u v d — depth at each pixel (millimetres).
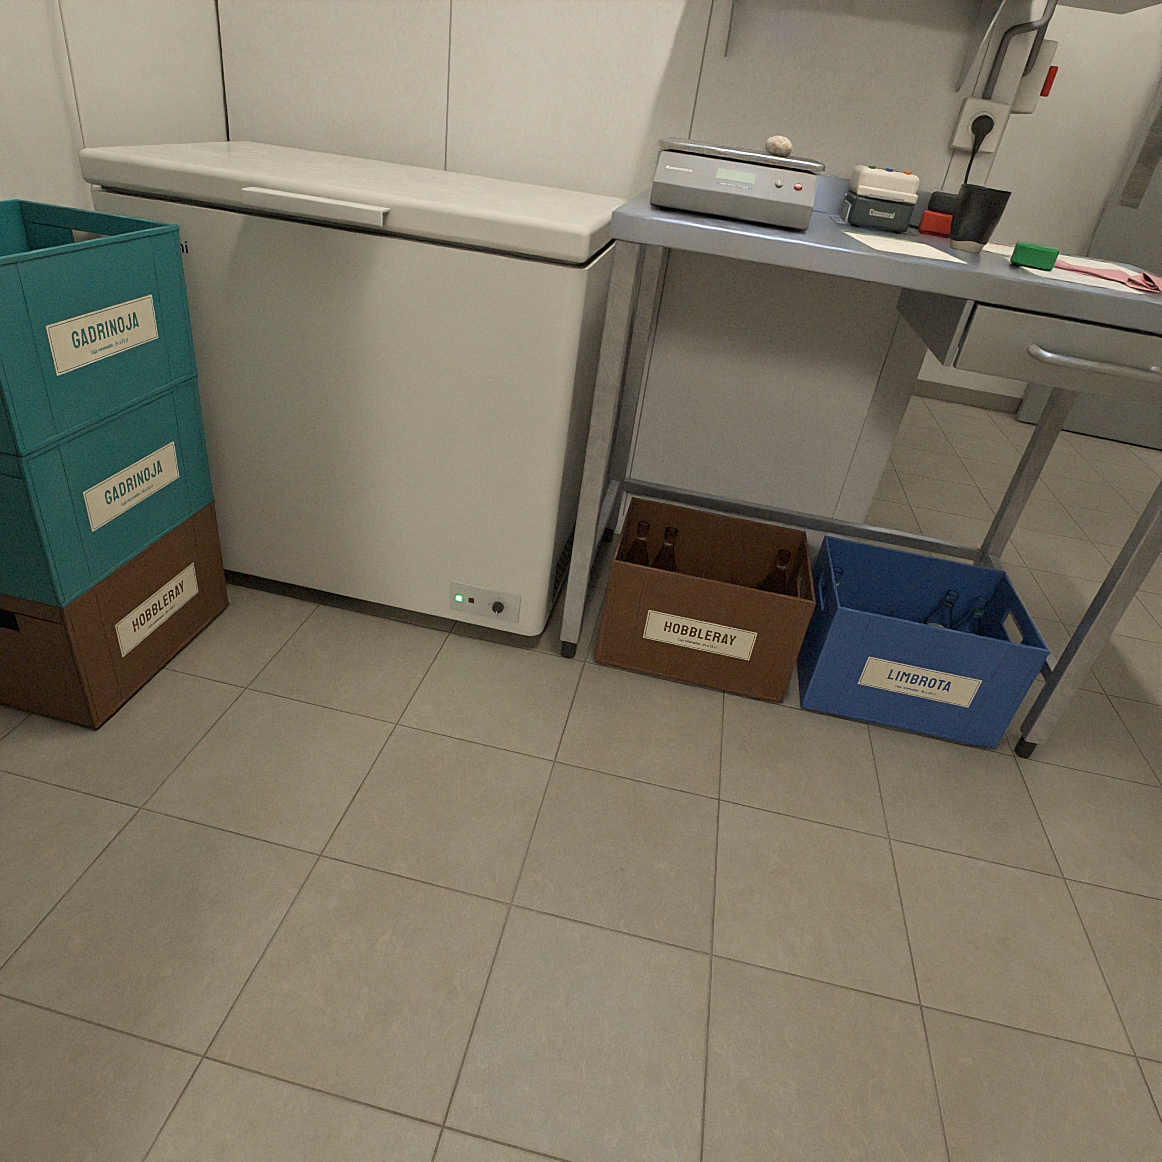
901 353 1760
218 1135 836
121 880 1078
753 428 1914
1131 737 1649
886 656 1489
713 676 1591
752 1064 975
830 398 1842
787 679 1560
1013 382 3611
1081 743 1610
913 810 1388
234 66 1718
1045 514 2656
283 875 1119
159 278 1222
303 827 1194
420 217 1228
